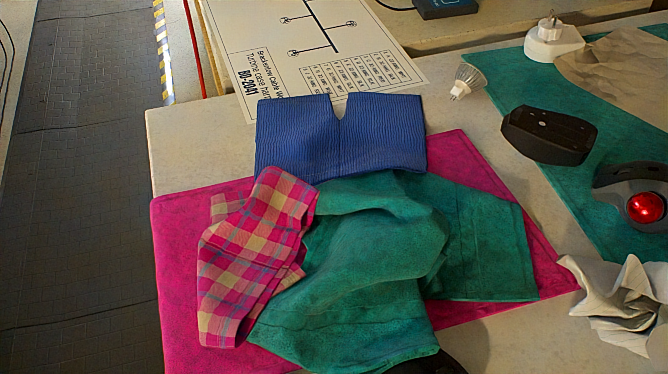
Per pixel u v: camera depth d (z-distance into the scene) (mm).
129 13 2811
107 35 2667
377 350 520
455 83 826
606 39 923
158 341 1525
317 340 537
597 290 551
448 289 589
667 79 841
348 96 839
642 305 551
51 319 1579
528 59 890
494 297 580
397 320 541
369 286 569
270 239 633
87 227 1821
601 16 1020
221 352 551
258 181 640
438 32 963
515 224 639
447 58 907
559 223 658
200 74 1441
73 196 1922
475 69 875
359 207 608
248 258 619
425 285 573
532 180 708
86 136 2145
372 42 946
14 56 2572
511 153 745
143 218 1841
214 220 661
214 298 571
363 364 504
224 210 674
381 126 786
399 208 588
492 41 988
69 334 1548
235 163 747
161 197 699
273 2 1054
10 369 1464
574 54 864
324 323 548
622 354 541
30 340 1527
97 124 2195
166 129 802
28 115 2223
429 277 576
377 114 806
